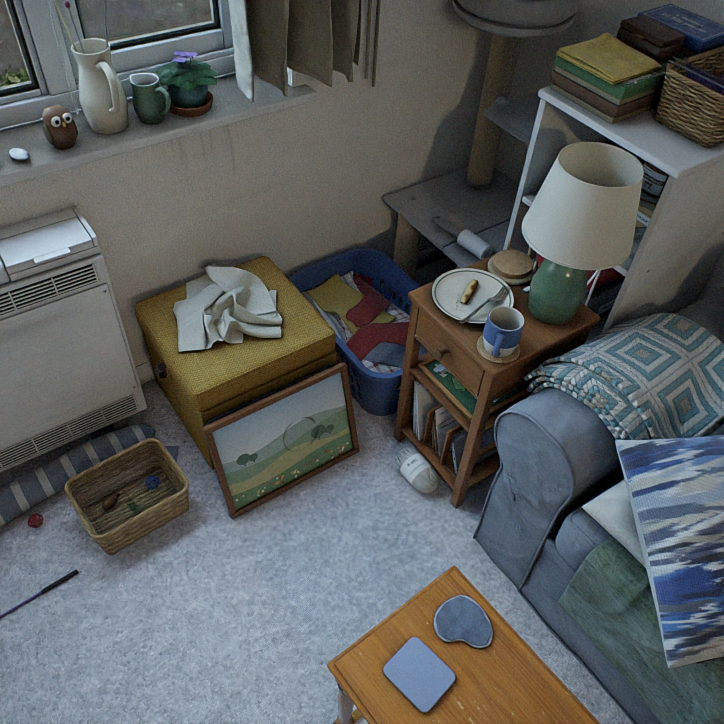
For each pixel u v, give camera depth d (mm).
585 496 1563
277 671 1657
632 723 1618
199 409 1757
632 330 1639
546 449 1460
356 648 1232
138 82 1661
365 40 1898
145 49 1730
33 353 1717
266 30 1607
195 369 1762
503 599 1806
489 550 1860
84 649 1670
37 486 1887
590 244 1400
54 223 1655
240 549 1865
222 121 1736
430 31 2007
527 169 1770
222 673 1648
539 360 1653
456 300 1677
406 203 2254
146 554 1842
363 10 1834
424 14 1956
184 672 1646
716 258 1867
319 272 2294
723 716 1250
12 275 1568
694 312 1721
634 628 1385
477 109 2334
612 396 1450
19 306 1613
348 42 1665
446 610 1279
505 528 1734
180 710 1589
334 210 2252
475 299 1683
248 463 1875
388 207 2393
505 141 2414
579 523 1466
